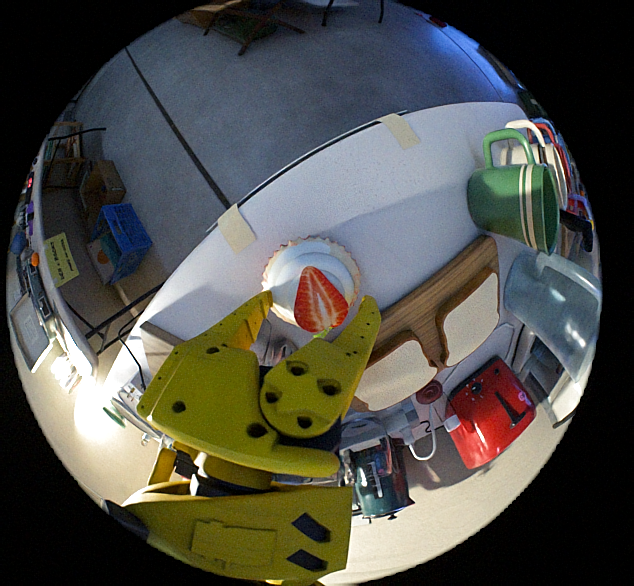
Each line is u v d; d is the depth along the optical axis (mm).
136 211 762
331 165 121
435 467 269
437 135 100
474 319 143
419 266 153
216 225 155
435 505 140
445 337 151
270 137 663
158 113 506
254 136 657
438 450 315
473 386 205
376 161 118
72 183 471
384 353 157
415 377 174
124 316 985
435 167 114
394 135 106
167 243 857
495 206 87
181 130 596
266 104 581
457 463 227
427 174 118
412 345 152
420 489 230
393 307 160
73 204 562
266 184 143
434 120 93
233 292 164
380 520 189
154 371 199
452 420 186
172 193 746
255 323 95
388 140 109
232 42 302
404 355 157
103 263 647
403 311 152
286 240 146
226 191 765
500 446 80
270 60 434
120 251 760
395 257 150
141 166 648
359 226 140
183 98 494
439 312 148
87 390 411
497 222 93
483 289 129
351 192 130
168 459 80
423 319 156
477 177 99
